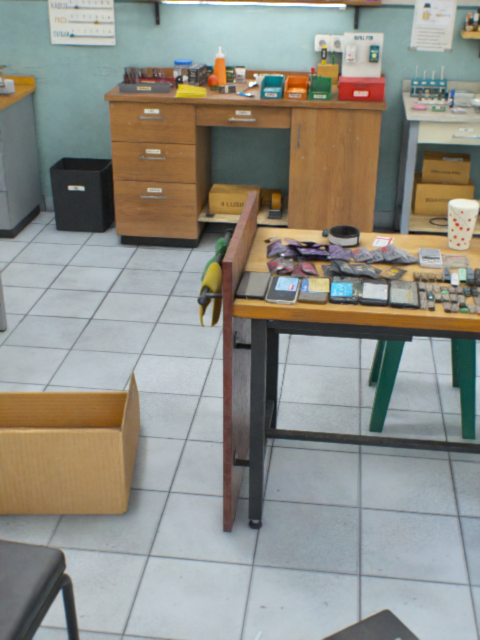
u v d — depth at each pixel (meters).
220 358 3.546
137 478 2.802
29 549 1.765
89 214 4.843
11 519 2.611
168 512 2.646
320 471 2.843
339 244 2.566
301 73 4.667
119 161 4.464
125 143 4.419
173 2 4.607
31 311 3.942
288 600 2.315
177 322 3.849
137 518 2.619
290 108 4.257
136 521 2.607
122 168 4.479
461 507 2.678
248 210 2.538
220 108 4.300
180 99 4.274
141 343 3.662
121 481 2.584
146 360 3.526
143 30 4.689
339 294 2.258
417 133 4.184
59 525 2.587
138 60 4.762
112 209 5.014
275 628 2.225
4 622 1.586
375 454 2.934
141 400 3.242
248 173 4.961
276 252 2.517
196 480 2.794
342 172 4.342
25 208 4.912
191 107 4.296
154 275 4.334
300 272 2.397
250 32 4.624
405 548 2.505
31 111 4.913
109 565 2.432
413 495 2.731
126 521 2.606
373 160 4.296
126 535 2.549
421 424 3.105
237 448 2.575
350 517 2.630
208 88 4.477
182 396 3.270
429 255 2.509
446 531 2.575
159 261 4.504
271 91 4.225
